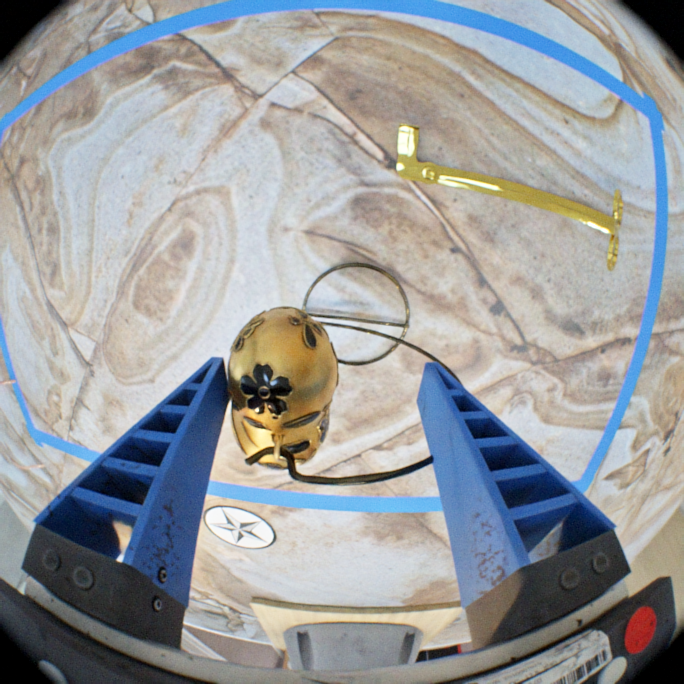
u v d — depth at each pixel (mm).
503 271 178
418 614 342
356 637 331
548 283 178
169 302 192
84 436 248
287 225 173
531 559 59
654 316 179
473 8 105
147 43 116
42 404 239
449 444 76
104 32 99
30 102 113
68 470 278
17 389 235
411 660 321
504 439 67
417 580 316
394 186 163
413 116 146
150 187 163
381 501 253
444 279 182
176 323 198
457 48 123
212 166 159
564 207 146
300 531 275
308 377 81
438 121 146
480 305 187
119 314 196
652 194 141
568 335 191
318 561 298
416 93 139
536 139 143
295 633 360
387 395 212
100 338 204
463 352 199
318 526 270
